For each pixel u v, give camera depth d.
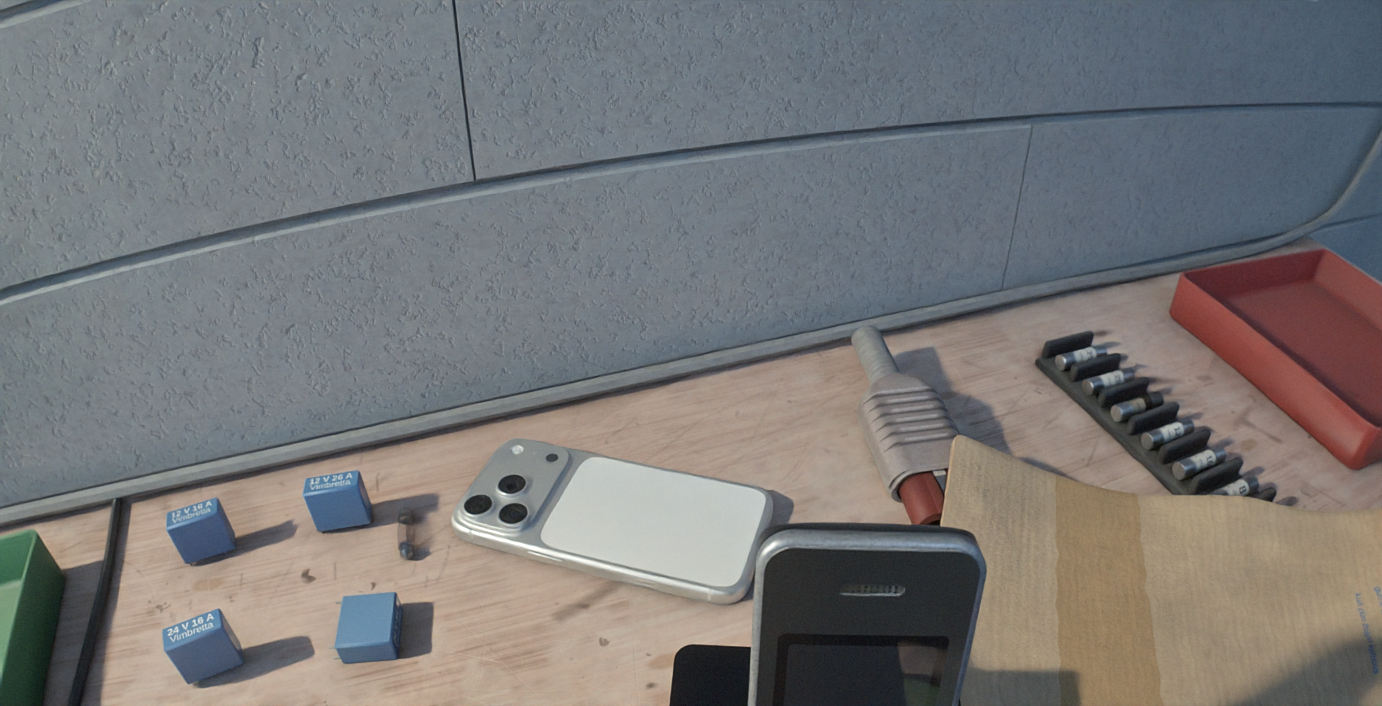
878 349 0.471
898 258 0.524
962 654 0.174
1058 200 0.548
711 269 0.478
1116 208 0.574
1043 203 0.544
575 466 0.421
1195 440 0.423
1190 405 0.476
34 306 0.337
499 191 0.406
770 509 0.398
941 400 0.438
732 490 0.407
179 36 0.305
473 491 0.401
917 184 0.497
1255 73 0.552
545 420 0.464
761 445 0.448
